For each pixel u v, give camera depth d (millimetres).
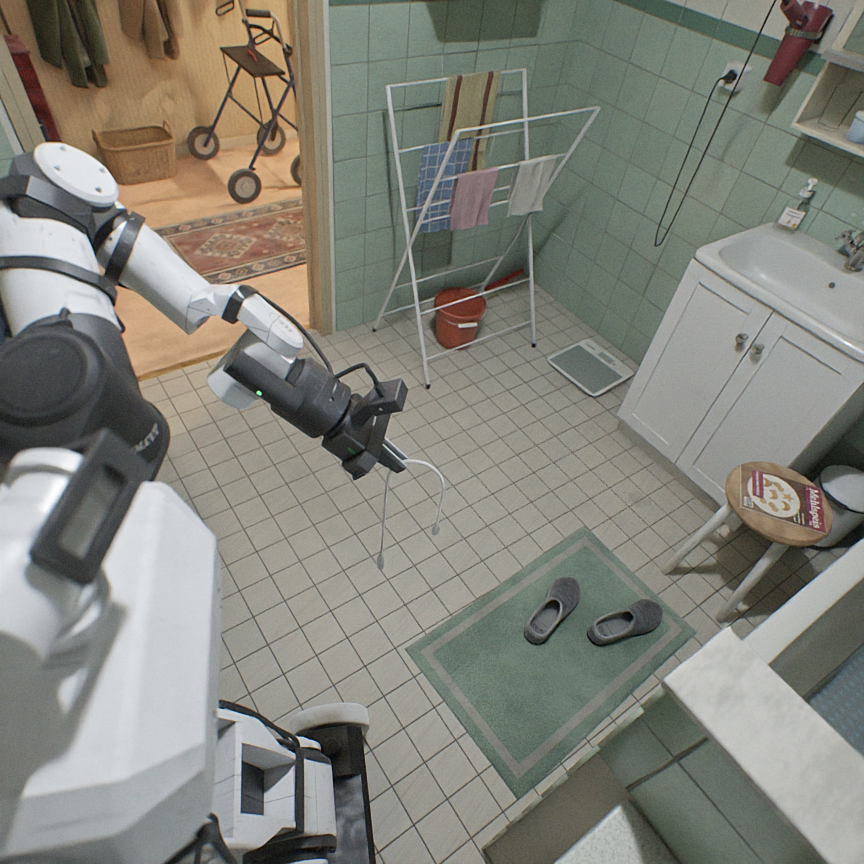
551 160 2159
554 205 2825
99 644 384
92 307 562
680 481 2316
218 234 3145
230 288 708
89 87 3230
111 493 357
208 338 2599
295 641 1756
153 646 397
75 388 464
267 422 2312
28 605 293
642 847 717
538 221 2950
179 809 395
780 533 1619
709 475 2137
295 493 2105
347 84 1977
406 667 1740
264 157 3800
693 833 666
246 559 1916
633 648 1845
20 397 460
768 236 1944
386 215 2431
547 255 2989
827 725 582
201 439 2223
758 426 1903
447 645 1791
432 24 2005
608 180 2525
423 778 1552
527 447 2365
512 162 2624
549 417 2490
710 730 568
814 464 2197
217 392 742
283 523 2019
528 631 1799
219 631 541
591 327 2932
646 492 2274
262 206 3382
